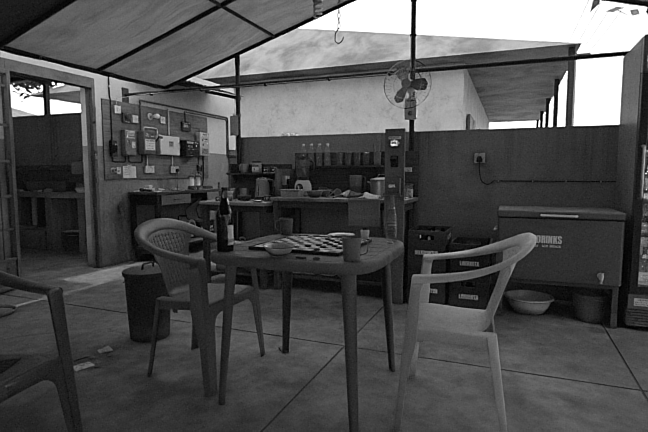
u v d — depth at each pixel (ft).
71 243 20.540
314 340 9.548
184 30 13.089
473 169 13.210
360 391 7.308
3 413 6.631
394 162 11.863
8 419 6.469
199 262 7.087
